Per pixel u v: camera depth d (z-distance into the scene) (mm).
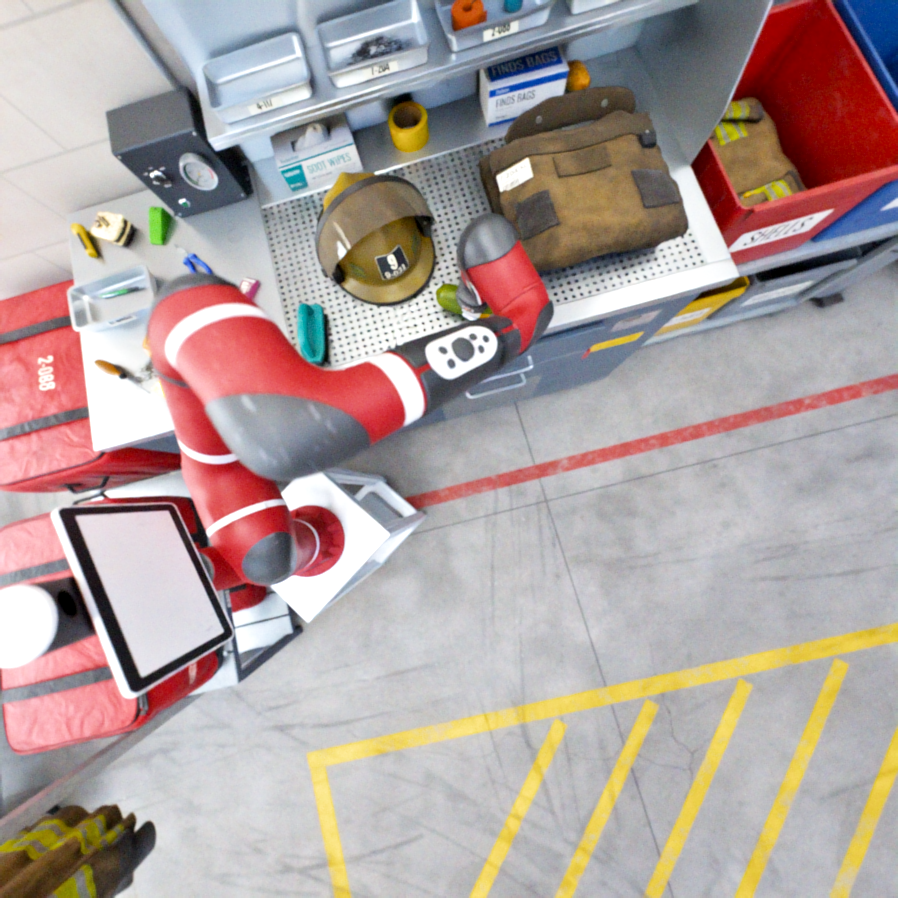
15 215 967
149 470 1181
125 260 937
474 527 1646
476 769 1507
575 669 1528
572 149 758
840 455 1558
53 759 1661
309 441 291
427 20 733
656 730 1471
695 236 816
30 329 1070
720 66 705
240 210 928
